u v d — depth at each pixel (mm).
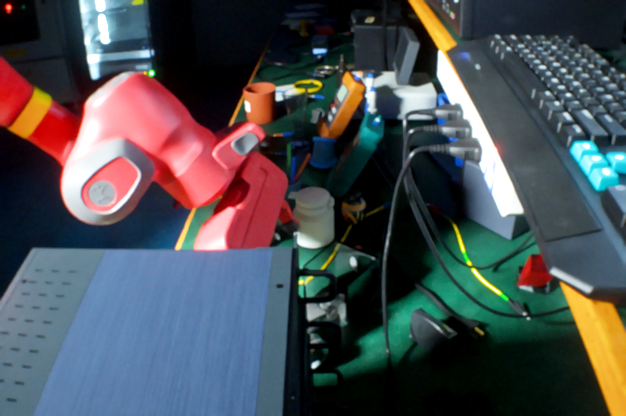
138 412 290
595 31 632
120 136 573
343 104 1205
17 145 3017
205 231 643
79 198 566
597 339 234
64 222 2263
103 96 557
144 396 301
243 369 322
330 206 895
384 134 1300
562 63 502
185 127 604
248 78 3768
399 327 756
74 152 577
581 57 514
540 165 348
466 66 538
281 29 2228
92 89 3264
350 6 2562
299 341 428
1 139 3121
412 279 845
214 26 3819
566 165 342
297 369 402
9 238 2161
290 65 1785
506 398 628
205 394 304
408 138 549
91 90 3268
